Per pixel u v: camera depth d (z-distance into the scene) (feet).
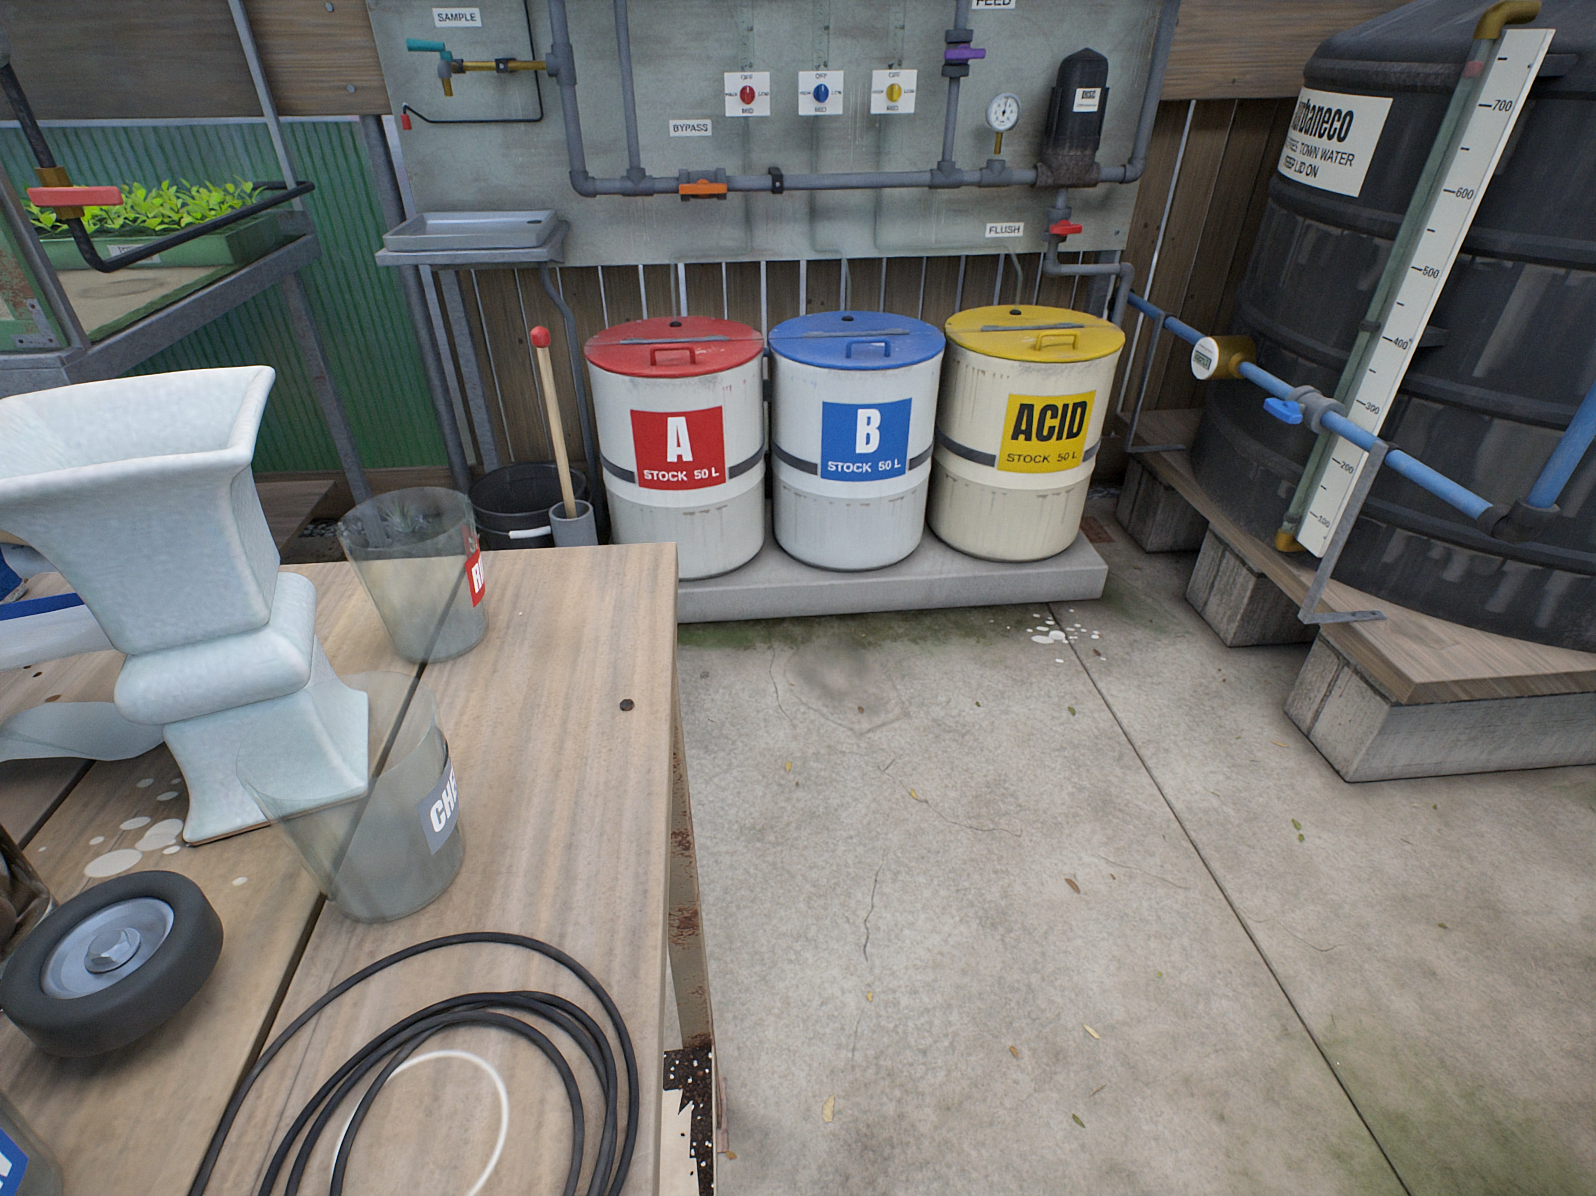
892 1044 3.651
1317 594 4.491
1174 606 6.414
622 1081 0.931
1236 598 5.834
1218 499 5.728
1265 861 4.434
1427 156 4.007
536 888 1.145
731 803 4.815
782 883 4.355
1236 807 4.746
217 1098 0.922
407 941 1.079
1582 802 4.742
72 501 0.902
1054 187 5.831
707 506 5.823
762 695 5.603
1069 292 7.103
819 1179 3.221
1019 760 5.075
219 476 0.936
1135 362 7.522
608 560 1.863
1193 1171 3.228
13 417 1.037
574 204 5.933
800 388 5.568
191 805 1.196
